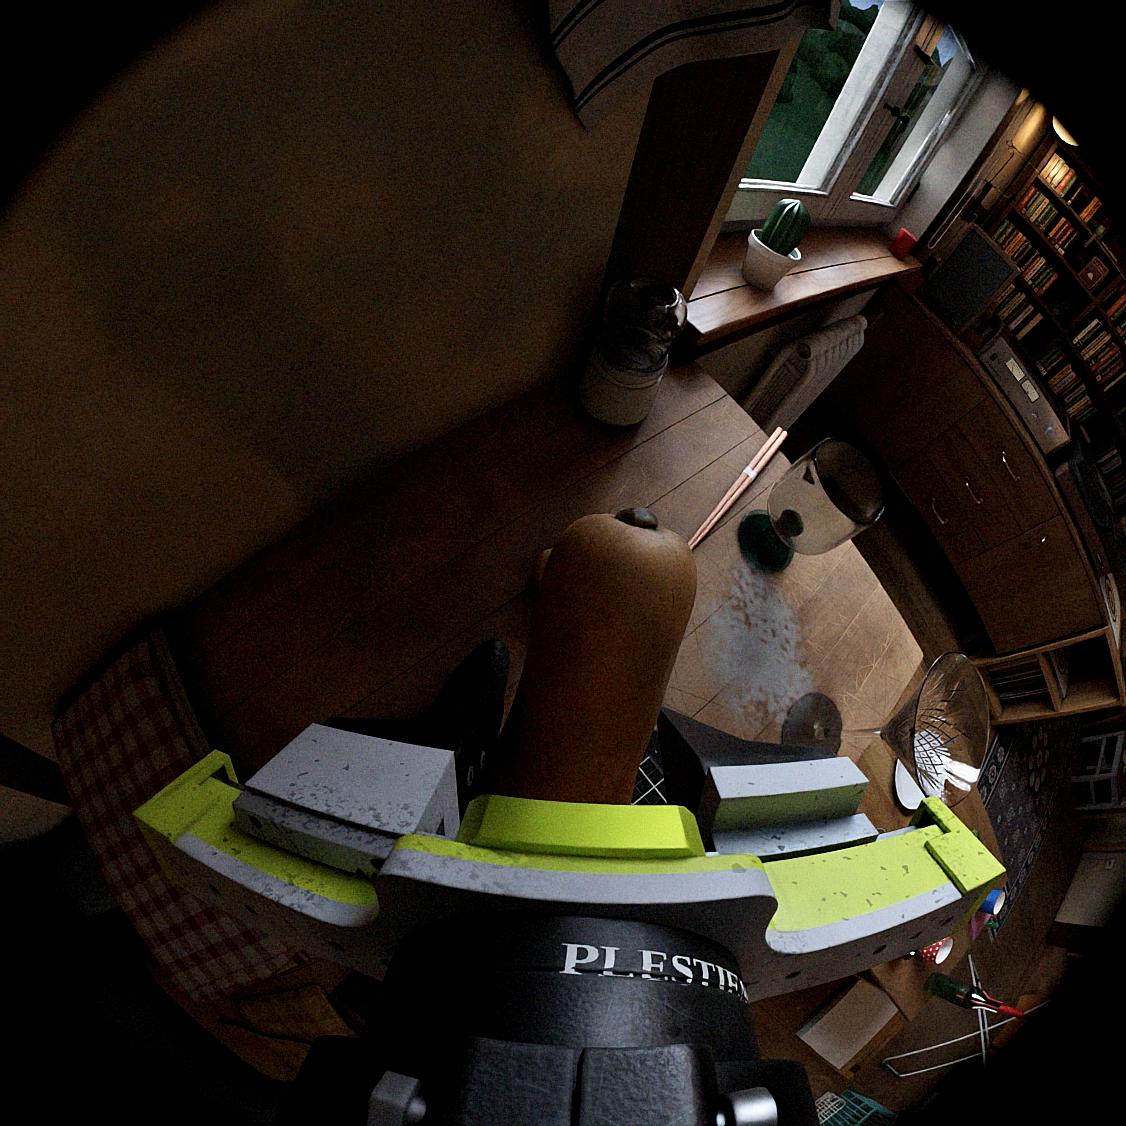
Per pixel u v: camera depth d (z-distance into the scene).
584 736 0.118
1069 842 1.007
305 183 0.139
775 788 0.073
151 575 0.270
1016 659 1.112
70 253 0.069
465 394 0.397
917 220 0.712
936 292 0.826
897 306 0.950
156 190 0.084
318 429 0.305
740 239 0.581
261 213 0.137
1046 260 0.814
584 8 0.097
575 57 0.130
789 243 0.435
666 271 0.399
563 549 0.122
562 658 0.118
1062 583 0.782
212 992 0.169
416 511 0.400
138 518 0.222
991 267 0.603
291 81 0.082
